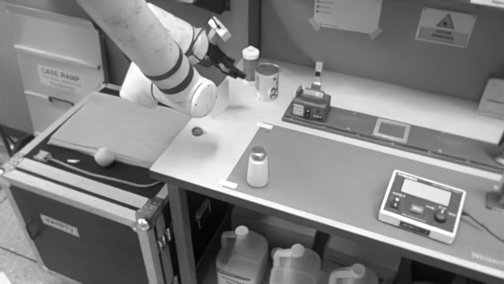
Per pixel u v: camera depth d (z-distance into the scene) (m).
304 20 1.587
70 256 1.802
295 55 1.682
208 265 2.117
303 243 1.831
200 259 2.017
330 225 1.135
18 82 2.485
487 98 1.442
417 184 1.148
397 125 1.399
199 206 1.850
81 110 1.880
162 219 1.558
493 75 1.449
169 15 1.205
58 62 2.180
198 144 1.365
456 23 1.397
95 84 2.158
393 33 1.493
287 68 1.683
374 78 1.614
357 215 1.156
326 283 1.882
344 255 1.807
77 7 2.004
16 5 2.143
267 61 1.721
